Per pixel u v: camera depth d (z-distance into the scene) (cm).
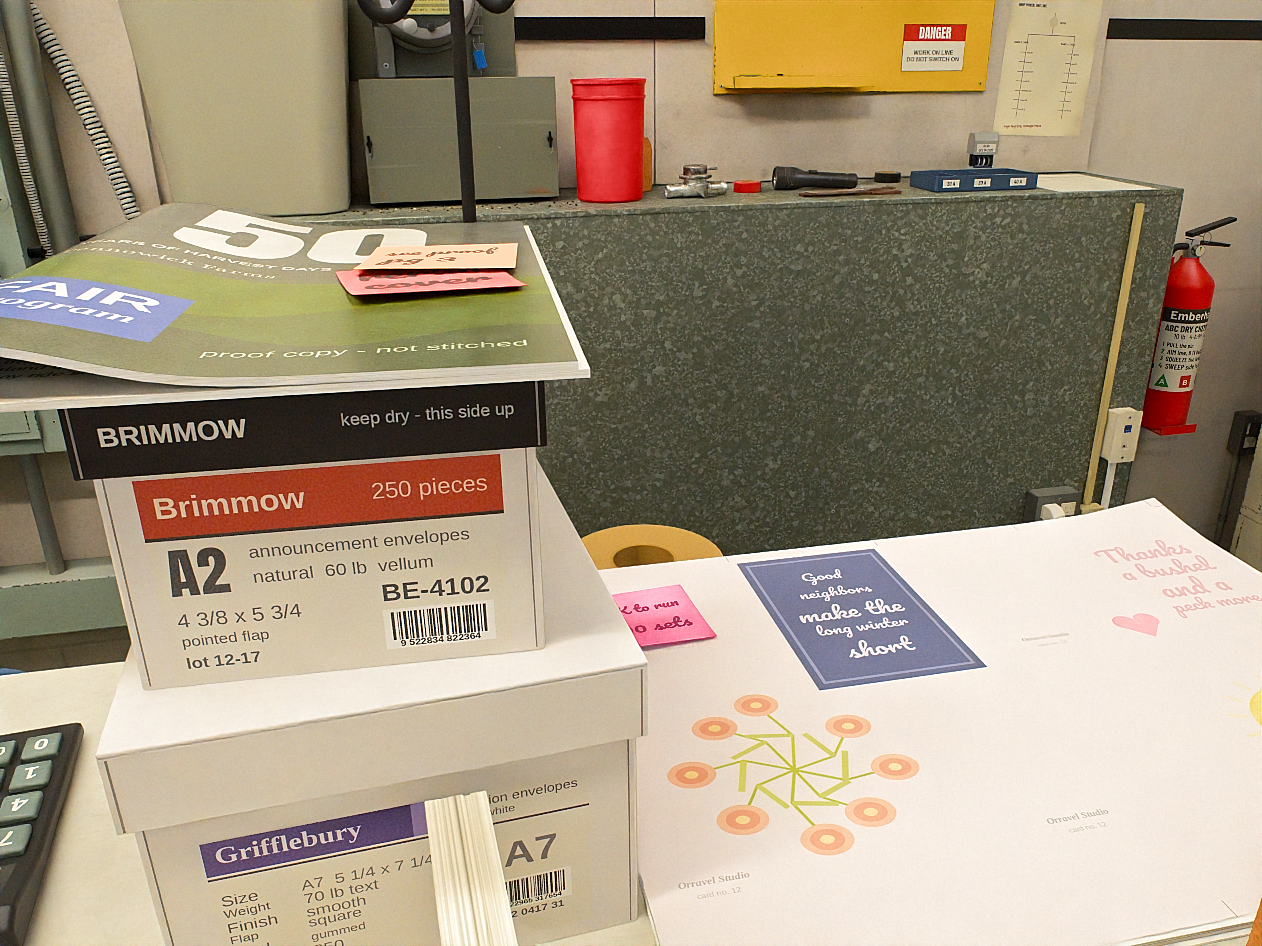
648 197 184.6
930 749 54.4
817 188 195.6
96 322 34.8
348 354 34.6
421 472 36.1
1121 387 207.6
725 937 42.8
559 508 52.4
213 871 37.3
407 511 36.5
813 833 48.6
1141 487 260.5
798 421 194.1
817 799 50.8
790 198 181.6
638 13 188.8
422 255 51.3
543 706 38.4
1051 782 51.8
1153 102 220.5
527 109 172.6
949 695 59.0
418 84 167.3
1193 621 66.5
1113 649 63.4
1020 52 207.5
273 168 162.2
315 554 36.5
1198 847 47.3
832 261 183.2
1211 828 48.5
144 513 34.8
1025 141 215.3
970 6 200.9
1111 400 208.3
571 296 175.1
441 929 30.5
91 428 32.9
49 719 58.7
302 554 36.4
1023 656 62.8
